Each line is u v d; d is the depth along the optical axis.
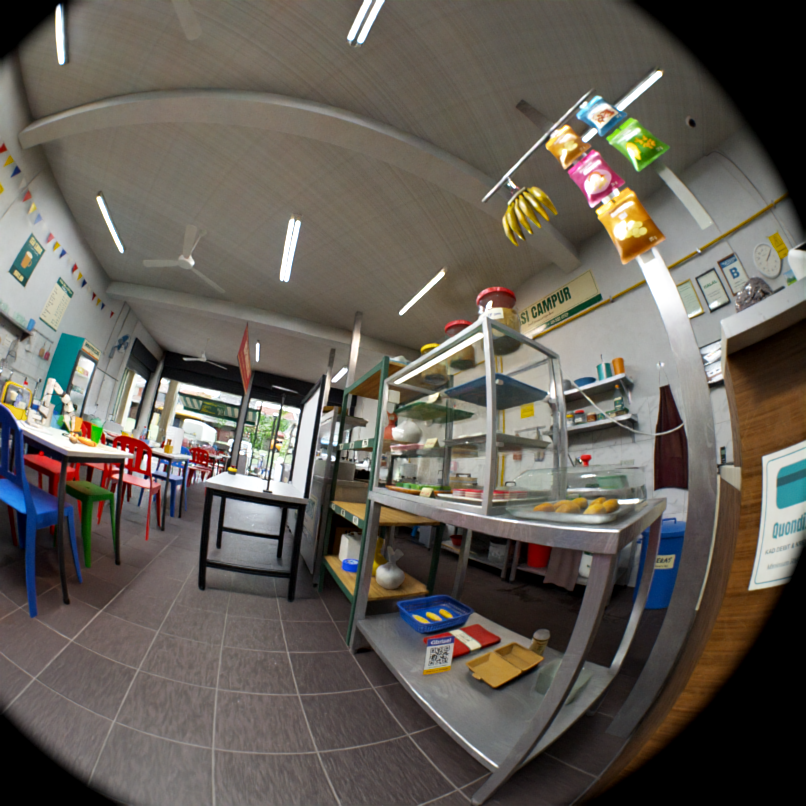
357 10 0.547
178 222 2.602
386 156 1.605
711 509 0.205
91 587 0.687
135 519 1.911
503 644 0.647
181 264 2.609
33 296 1.813
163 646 0.583
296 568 1.417
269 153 1.827
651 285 0.487
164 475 2.654
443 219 2.390
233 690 0.490
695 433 0.319
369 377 1.633
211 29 0.545
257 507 4.330
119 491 1.171
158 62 0.669
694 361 0.343
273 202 2.412
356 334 4.234
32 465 0.925
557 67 0.561
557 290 2.427
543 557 1.594
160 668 0.452
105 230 2.484
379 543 1.507
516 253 2.560
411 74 1.035
